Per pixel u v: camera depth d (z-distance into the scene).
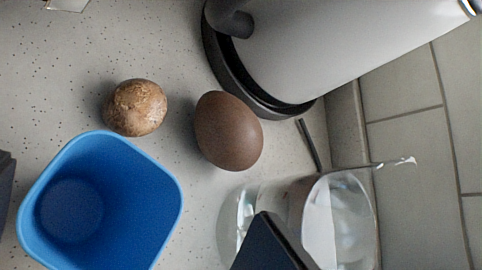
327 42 0.239
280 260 0.084
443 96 0.309
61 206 0.197
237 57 0.291
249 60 0.284
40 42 0.210
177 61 0.283
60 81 0.215
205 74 0.301
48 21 0.216
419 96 0.331
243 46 0.281
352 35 0.228
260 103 0.313
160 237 0.145
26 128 0.195
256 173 0.318
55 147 0.205
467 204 0.280
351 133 0.385
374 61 0.251
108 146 0.147
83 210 0.206
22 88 0.197
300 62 0.262
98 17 0.243
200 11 0.314
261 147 0.258
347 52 0.242
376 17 0.210
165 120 0.263
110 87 0.238
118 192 0.196
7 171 0.066
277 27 0.253
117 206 0.200
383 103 0.366
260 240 0.095
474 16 0.199
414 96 0.336
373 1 0.204
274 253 0.087
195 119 0.256
